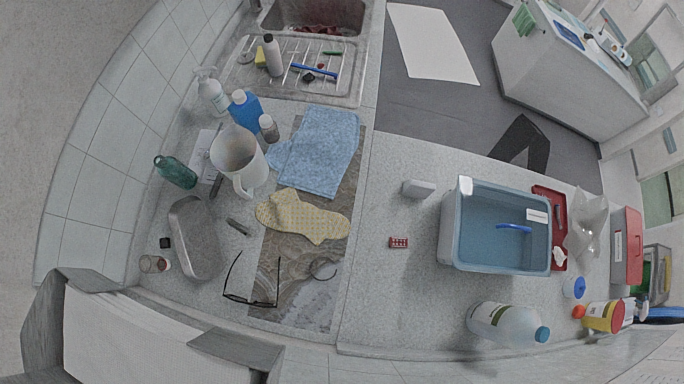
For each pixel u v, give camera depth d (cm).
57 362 13.5
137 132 53.8
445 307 57.8
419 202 65.4
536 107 165.9
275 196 65.8
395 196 65.9
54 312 15.0
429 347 55.1
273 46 64.6
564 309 54.3
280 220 62.5
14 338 11.1
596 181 158.7
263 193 66.7
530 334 34.0
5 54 12.2
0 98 14.5
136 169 56.5
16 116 19.2
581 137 171.8
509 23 150.2
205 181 68.0
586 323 48.8
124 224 54.5
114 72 40.1
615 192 154.8
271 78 77.2
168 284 60.4
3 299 14.9
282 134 71.3
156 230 64.4
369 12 86.3
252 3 82.6
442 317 57.1
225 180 67.9
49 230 30.4
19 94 18.5
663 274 50.2
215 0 66.4
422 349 55.1
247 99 57.9
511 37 151.1
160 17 46.9
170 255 62.5
